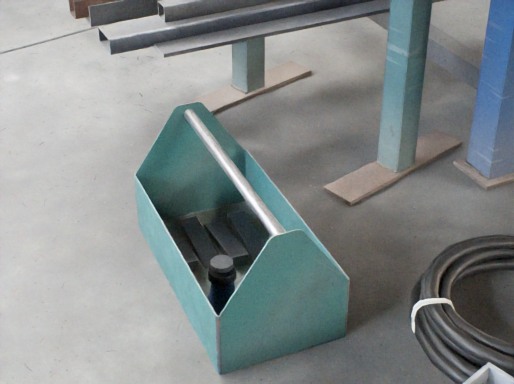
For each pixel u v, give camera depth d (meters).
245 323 1.468
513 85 1.873
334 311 1.539
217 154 1.620
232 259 1.729
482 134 1.967
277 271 1.436
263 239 1.817
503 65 1.846
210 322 1.477
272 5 2.130
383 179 1.989
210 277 1.593
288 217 1.715
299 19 2.138
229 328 1.459
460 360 1.494
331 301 1.523
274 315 1.485
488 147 1.960
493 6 1.828
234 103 2.288
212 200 1.894
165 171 1.808
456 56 2.006
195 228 1.811
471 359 1.476
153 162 1.785
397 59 1.879
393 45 1.872
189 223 1.820
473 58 1.989
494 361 1.437
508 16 1.795
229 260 1.596
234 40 2.042
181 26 2.035
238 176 1.555
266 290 1.448
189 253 1.740
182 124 1.767
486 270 1.710
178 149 1.793
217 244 1.792
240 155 1.862
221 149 1.629
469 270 1.690
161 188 1.826
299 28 2.106
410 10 1.802
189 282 1.550
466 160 2.056
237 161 1.867
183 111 1.752
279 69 2.437
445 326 1.501
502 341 1.477
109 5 2.115
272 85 2.359
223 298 1.611
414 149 2.018
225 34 2.065
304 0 2.157
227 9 2.097
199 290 1.497
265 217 1.458
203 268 1.739
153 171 1.797
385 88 1.937
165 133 1.762
